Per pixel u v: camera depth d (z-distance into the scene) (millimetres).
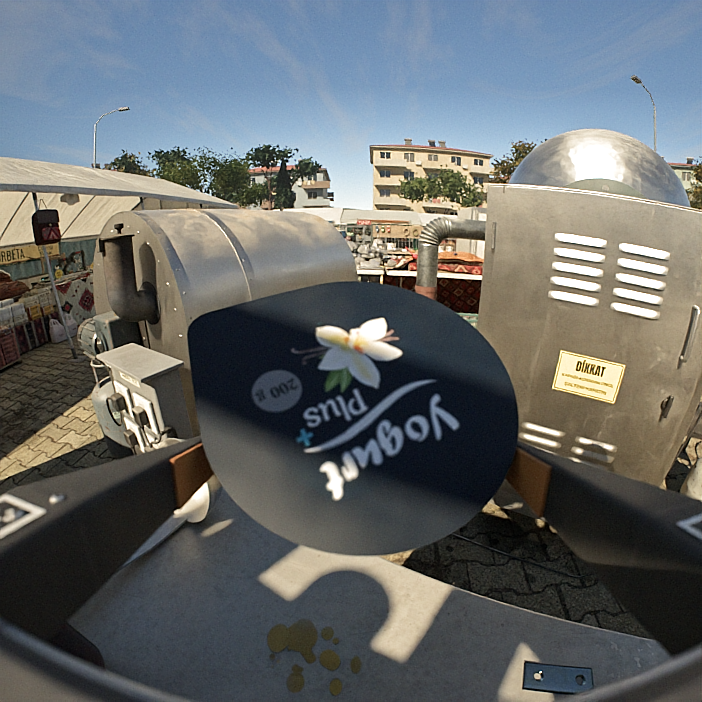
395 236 6197
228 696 125
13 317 2856
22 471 1258
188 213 946
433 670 146
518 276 858
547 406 901
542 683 123
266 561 230
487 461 89
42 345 3334
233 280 934
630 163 781
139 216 787
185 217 909
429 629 175
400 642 167
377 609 193
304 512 78
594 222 687
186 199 5409
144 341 943
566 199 713
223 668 142
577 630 152
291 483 83
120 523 53
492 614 180
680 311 601
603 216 667
